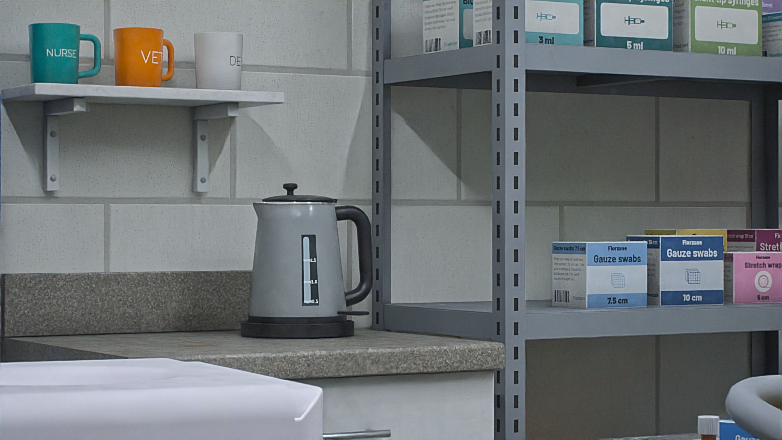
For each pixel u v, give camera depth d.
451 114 3.428
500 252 2.986
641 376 3.642
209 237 3.188
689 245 3.264
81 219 3.074
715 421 1.771
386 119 3.350
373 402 2.765
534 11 3.083
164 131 3.147
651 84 3.642
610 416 3.605
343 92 3.317
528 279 3.512
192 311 3.147
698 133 3.714
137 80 2.999
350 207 3.082
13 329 2.993
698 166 3.713
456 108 3.436
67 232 3.062
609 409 3.604
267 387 1.281
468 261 3.446
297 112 3.272
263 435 1.266
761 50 3.353
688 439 1.967
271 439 1.268
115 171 3.104
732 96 3.742
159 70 3.023
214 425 1.252
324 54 3.298
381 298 3.308
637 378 3.637
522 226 2.991
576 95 3.567
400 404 2.788
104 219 3.096
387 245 3.351
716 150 3.736
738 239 3.576
